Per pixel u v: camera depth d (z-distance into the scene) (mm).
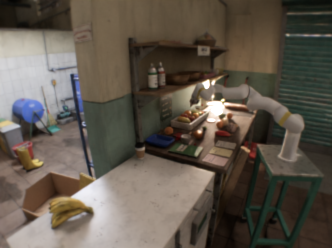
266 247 1457
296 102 2720
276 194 2072
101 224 772
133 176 1106
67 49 4591
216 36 2623
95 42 944
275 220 1654
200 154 1336
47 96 4399
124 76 1247
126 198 930
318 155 2646
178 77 1488
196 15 1973
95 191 978
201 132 1563
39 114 3653
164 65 1625
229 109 2379
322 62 2352
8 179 2423
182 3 1682
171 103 1839
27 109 3417
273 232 1592
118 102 1178
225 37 3007
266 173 2454
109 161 1210
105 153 1201
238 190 2196
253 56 2891
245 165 2694
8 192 2159
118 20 1036
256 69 2936
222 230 1675
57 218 738
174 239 751
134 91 1322
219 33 2717
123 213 835
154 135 1599
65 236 702
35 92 4116
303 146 2854
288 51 2547
